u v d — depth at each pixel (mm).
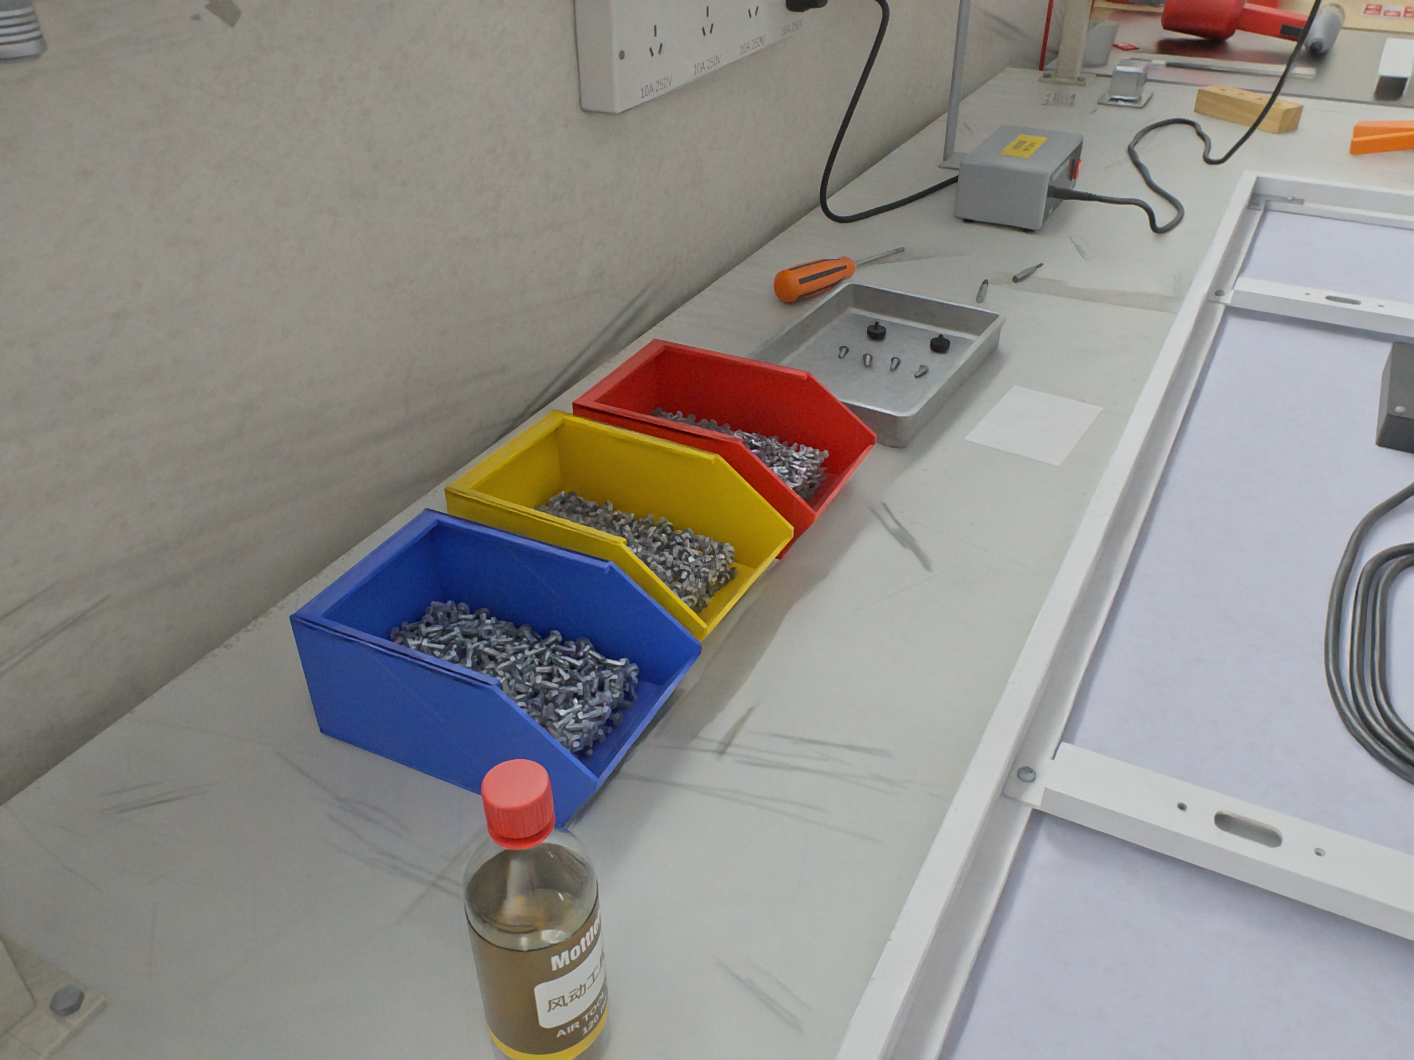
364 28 685
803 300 1035
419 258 781
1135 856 485
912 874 511
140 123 574
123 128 567
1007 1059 411
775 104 1202
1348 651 592
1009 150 1185
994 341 932
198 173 611
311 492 748
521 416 939
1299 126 1485
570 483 735
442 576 642
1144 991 432
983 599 674
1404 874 447
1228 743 539
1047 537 725
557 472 730
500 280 867
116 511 621
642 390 794
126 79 561
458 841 528
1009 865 471
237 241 645
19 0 456
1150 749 536
